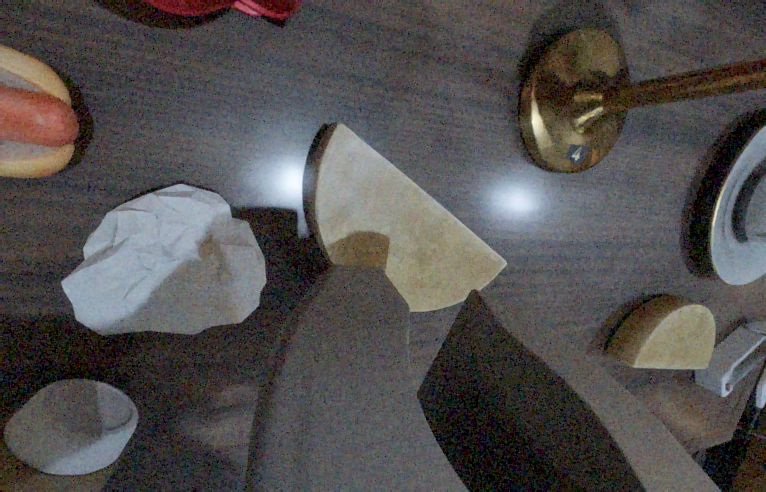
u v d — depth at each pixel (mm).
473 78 209
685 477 53
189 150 166
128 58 149
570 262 282
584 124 223
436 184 219
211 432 209
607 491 55
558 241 271
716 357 398
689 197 316
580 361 78
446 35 196
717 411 462
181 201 150
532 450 73
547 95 215
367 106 191
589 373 73
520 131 231
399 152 205
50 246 157
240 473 224
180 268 149
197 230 153
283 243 194
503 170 235
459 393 97
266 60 168
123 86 151
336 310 71
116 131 154
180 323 168
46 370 169
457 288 210
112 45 146
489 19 202
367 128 194
